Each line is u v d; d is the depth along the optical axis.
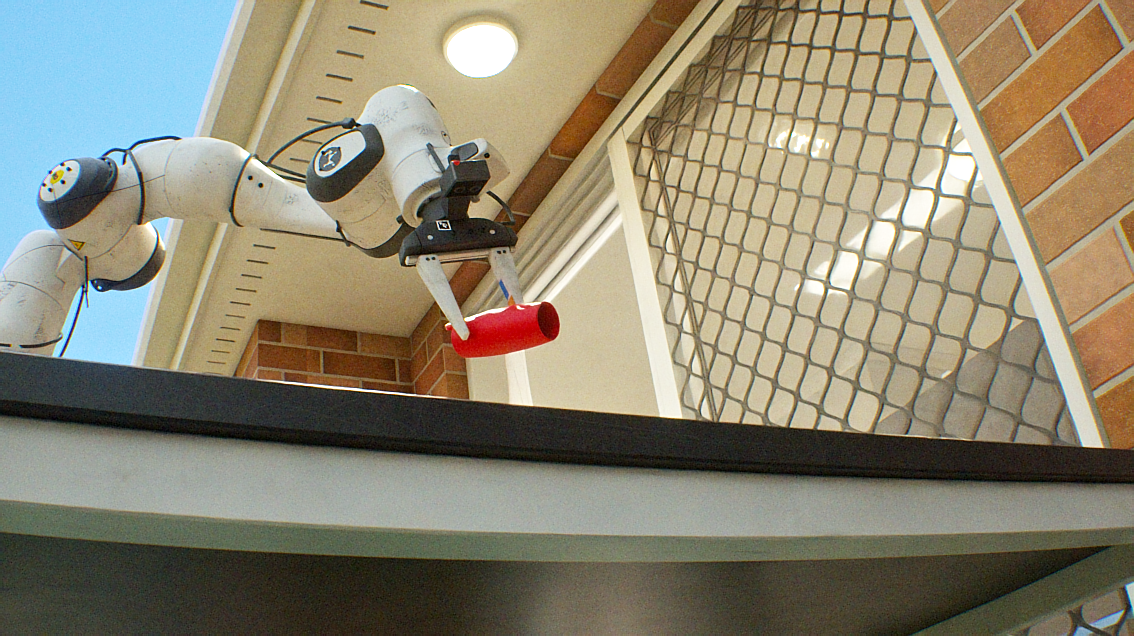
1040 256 1.304
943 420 1.411
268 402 0.435
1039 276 1.283
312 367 3.013
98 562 0.558
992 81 1.298
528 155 2.520
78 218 1.247
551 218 2.653
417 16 2.067
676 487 0.525
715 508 0.530
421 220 1.168
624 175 2.298
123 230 1.303
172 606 0.652
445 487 0.465
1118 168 1.108
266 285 2.856
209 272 2.741
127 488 0.396
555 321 1.059
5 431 0.382
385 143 1.181
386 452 0.460
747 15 2.013
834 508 0.568
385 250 1.280
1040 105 1.222
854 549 0.587
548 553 0.501
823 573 0.798
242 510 0.415
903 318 1.507
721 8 2.031
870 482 0.592
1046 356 1.263
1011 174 1.257
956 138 1.447
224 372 3.262
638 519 0.505
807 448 0.568
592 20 2.146
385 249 1.278
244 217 1.305
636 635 0.900
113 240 1.296
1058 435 1.235
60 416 0.394
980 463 0.633
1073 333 1.146
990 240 1.372
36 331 1.242
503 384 2.939
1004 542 0.647
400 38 2.114
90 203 1.249
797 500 0.559
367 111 1.220
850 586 0.860
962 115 1.434
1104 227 1.120
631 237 2.239
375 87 2.233
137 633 0.709
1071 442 1.210
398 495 0.452
